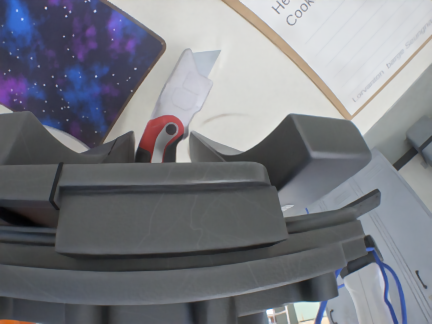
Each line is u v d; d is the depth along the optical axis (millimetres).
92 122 217
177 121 136
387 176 1119
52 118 207
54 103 195
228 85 204
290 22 158
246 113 227
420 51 171
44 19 139
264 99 216
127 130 230
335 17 152
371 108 227
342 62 183
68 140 218
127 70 184
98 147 88
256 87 206
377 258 254
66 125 215
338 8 146
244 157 61
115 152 89
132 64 180
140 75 189
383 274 226
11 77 167
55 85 182
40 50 156
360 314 220
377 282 236
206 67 141
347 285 275
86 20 147
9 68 160
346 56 178
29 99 187
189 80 137
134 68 183
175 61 183
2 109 189
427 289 692
